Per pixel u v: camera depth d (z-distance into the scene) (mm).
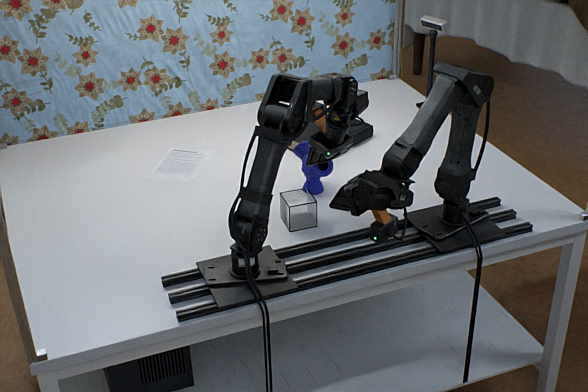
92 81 2514
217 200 2183
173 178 2297
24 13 2341
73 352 1660
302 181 2261
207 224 2077
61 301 1811
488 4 4083
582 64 3660
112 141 2520
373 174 1741
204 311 1745
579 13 3579
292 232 2032
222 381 2287
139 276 1886
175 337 1734
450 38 5415
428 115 1744
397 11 2771
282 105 1751
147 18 2481
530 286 3008
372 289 1894
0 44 2358
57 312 1777
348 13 2726
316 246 1955
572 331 2779
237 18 2589
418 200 2152
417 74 4859
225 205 2158
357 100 1972
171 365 2208
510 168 2291
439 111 1739
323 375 2296
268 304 1785
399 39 2827
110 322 1741
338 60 2799
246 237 1758
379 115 2630
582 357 2664
